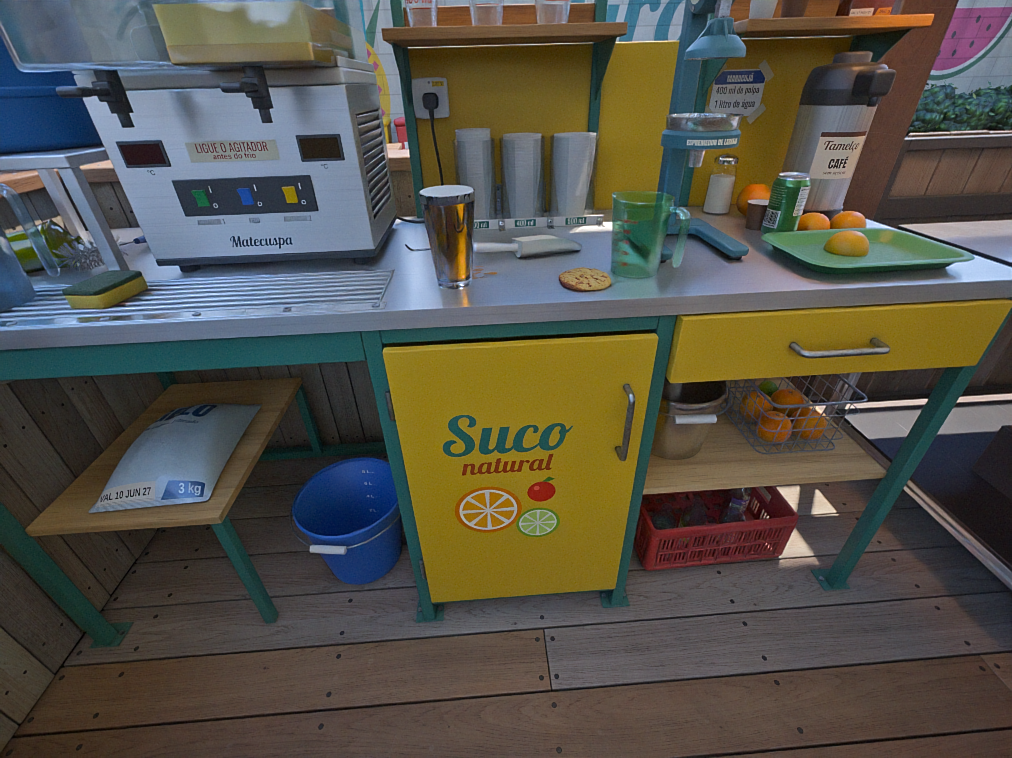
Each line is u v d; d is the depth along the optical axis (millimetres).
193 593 1241
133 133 727
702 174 1177
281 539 1383
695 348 755
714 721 962
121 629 1157
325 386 1537
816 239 903
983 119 5466
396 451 855
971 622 1122
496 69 1028
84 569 1156
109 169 1131
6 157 717
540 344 732
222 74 694
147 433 1074
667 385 1141
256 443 1148
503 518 945
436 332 728
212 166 759
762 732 944
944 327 765
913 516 1395
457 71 1025
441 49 1002
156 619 1182
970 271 768
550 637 1117
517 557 1018
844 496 1469
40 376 724
